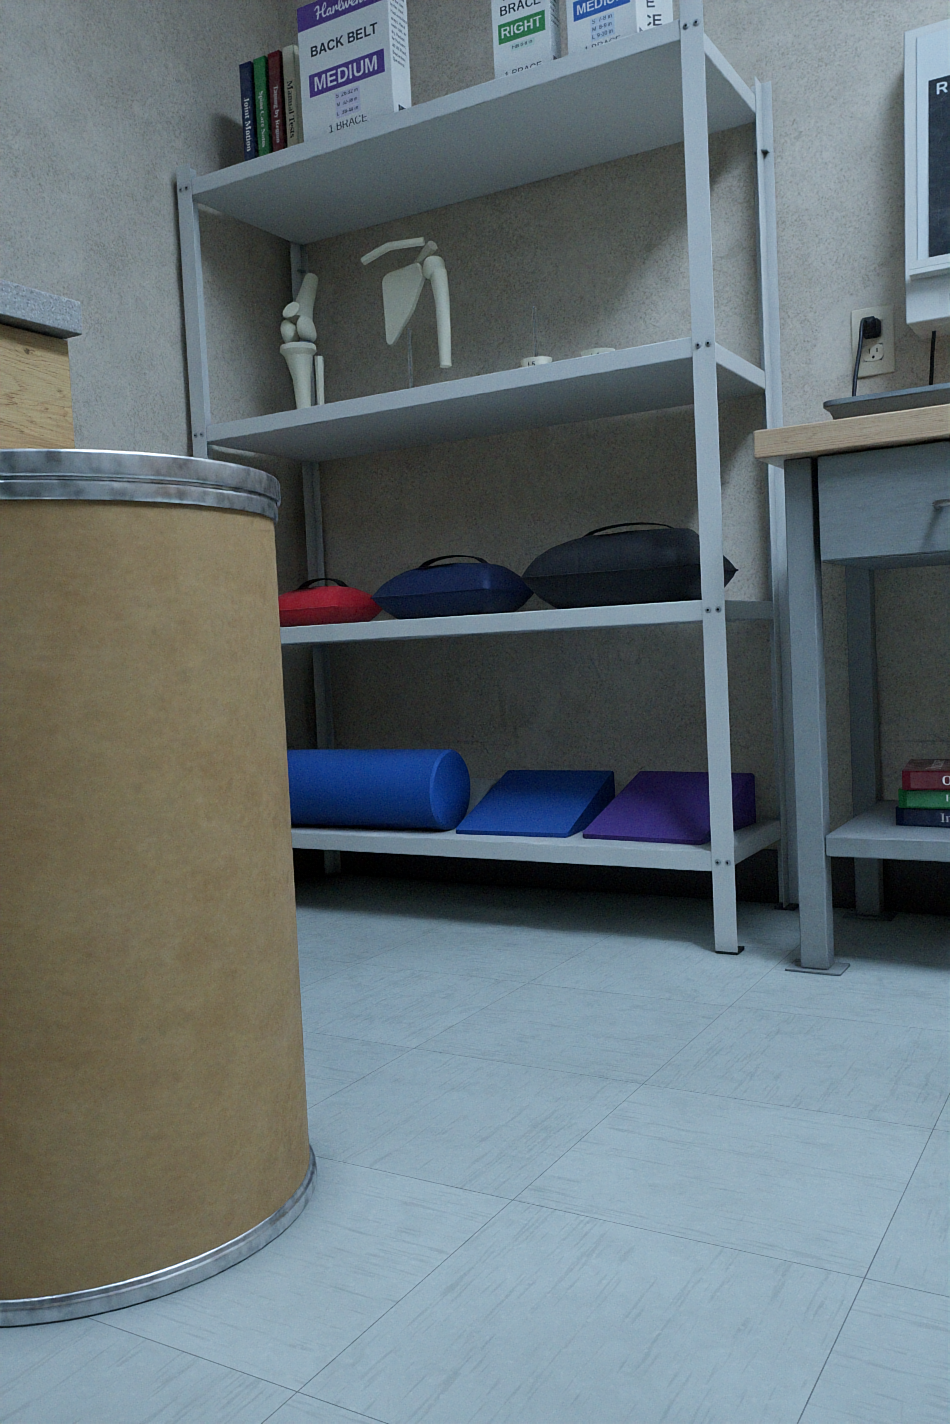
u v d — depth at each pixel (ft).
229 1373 2.704
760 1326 2.786
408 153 7.024
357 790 7.228
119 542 2.965
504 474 7.870
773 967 5.771
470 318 7.917
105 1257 2.993
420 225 8.062
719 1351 2.696
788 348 6.871
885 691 6.731
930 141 6.094
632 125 6.791
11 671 2.878
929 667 6.602
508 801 7.246
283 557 8.507
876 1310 2.828
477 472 7.973
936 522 5.197
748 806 6.790
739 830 6.666
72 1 6.932
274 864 3.403
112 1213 2.996
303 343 7.691
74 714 2.924
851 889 6.887
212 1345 2.817
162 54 7.550
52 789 2.912
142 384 7.361
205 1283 3.099
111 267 7.158
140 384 7.346
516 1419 2.494
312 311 7.864
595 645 7.623
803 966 5.687
